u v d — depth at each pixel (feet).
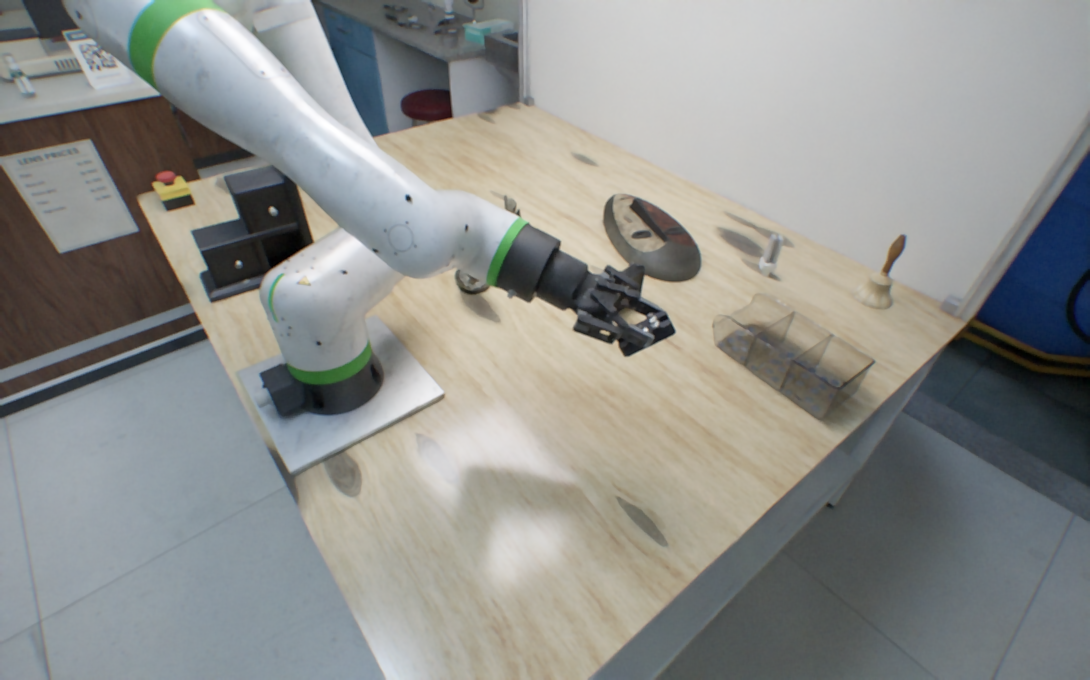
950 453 6.049
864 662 4.456
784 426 3.128
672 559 2.524
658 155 5.584
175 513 5.243
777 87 4.353
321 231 4.513
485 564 2.480
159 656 4.335
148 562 4.887
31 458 5.648
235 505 5.324
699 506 2.731
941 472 5.858
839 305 3.983
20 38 5.076
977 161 3.535
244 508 5.305
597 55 5.682
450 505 2.694
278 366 2.990
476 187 5.165
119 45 2.002
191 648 4.384
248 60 2.004
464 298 3.912
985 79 3.340
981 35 3.273
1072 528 5.411
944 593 4.894
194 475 5.557
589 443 2.998
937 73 3.513
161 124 5.458
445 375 3.345
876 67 3.765
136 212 5.710
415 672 2.151
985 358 7.219
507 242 2.392
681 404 3.228
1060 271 6.277
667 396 3.272
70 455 5.689
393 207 1.997
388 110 10.152
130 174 5.507
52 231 5.336
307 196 4.941
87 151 5.193
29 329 5.634
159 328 6.470
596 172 5.478
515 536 2.584
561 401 3.218
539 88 6.608
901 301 4.041
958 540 5.279
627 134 5.799
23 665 4.261
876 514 5.461
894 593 4.880
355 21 9.466
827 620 4.692
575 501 2.731
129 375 6.542
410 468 2.845
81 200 5.357
